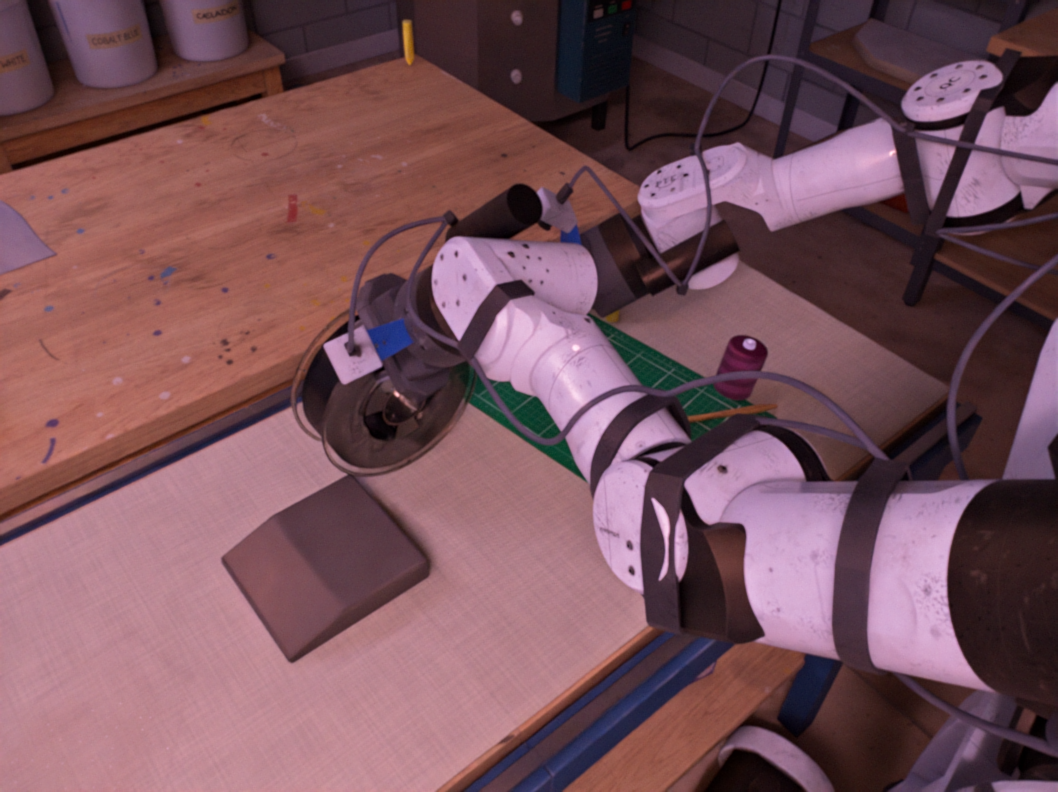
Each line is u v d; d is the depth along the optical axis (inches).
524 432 24.32
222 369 44.72
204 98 120.67
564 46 111.59
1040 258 98.18
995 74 27.93
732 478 19.76
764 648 61.18
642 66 151.27
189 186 57.31
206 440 41.65
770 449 20.81
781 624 17.37
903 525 15.05
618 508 20.04
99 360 44.98
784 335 47.78
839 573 15.38
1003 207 29.75
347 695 32.20
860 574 15.17
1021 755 25.98
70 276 50.03
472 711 31.87
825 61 107.72
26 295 48.68
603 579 36.12
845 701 67.82
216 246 52.51
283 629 33.44
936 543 14.33
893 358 46.62
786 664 60.34
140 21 112.32
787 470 20.52
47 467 39.80
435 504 38.74
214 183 57.66
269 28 137.30
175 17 116.84
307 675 32.73
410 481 39.66
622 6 109.49
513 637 34.09
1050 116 26.88
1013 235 101.44
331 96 67.18
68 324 46.97
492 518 38.25
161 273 50.44
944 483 16.04
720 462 20.01
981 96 27.51
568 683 32.76
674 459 19.67
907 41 108.75
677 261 33.37
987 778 28.84
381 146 61.76
